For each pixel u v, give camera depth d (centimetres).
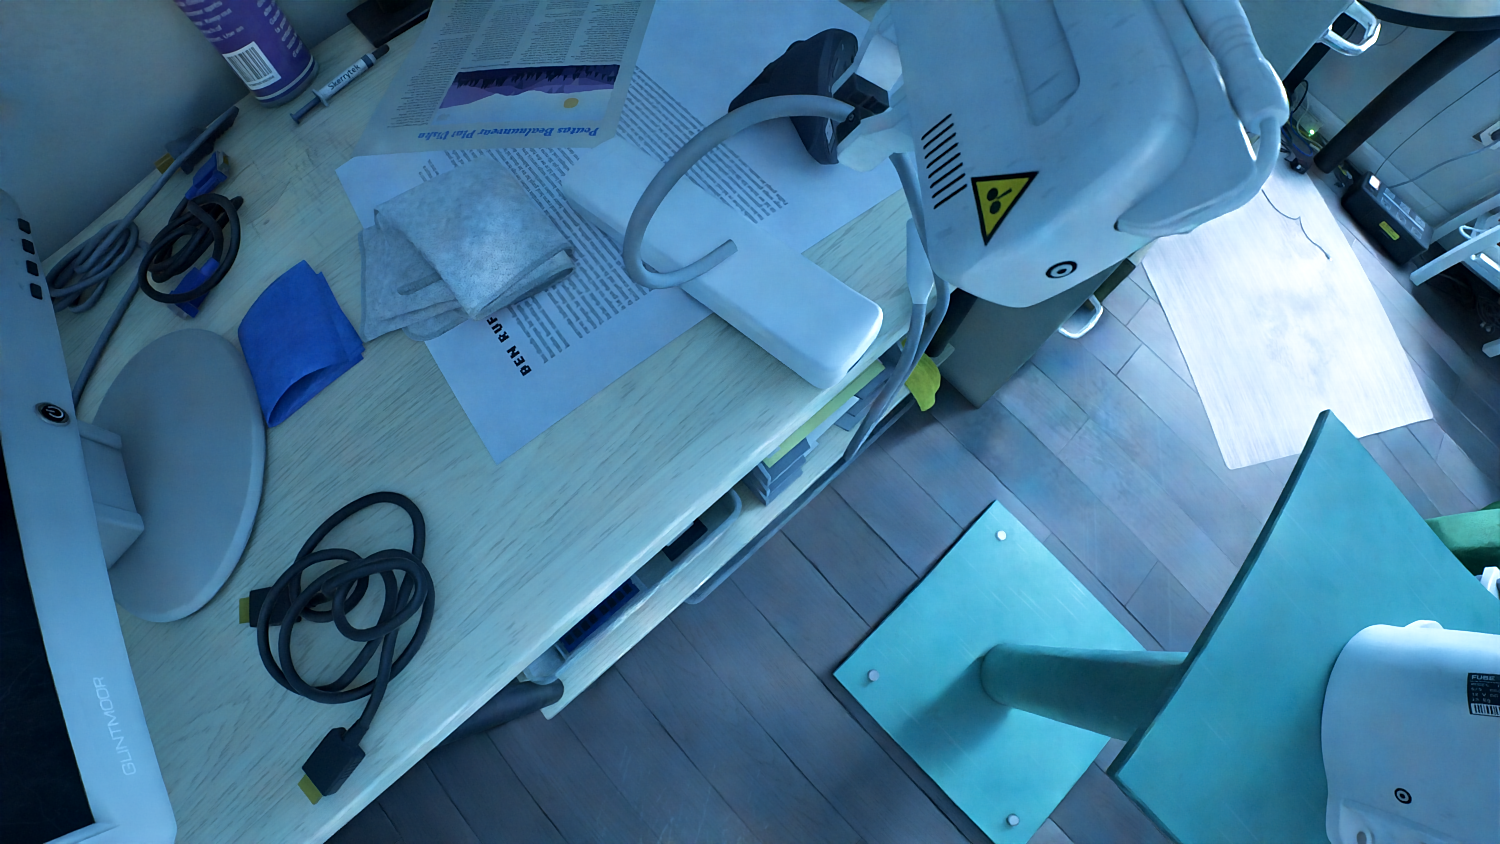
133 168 37.8
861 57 19.8
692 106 37.6
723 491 30.1
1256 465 105.5
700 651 94.6
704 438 29.4
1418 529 31.8
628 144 32.6
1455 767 20.3
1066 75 11.6
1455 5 70.3
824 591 98.0
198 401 28.6
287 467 28.8
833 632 95.7
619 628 77.0
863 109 20.0
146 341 31.9
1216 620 30.6
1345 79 127.6
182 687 24.4
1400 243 122.7
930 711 90.1
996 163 13.1
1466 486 103.4
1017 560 98.4
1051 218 11.8
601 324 31.6
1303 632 29.8
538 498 28.3
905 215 34.4
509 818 84.9
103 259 32.7
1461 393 112.4
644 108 37.5
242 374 29.7
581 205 32.2
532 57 39.8
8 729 13.1
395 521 27.9
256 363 30.0
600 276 32.7
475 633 26.1
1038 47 12.3
